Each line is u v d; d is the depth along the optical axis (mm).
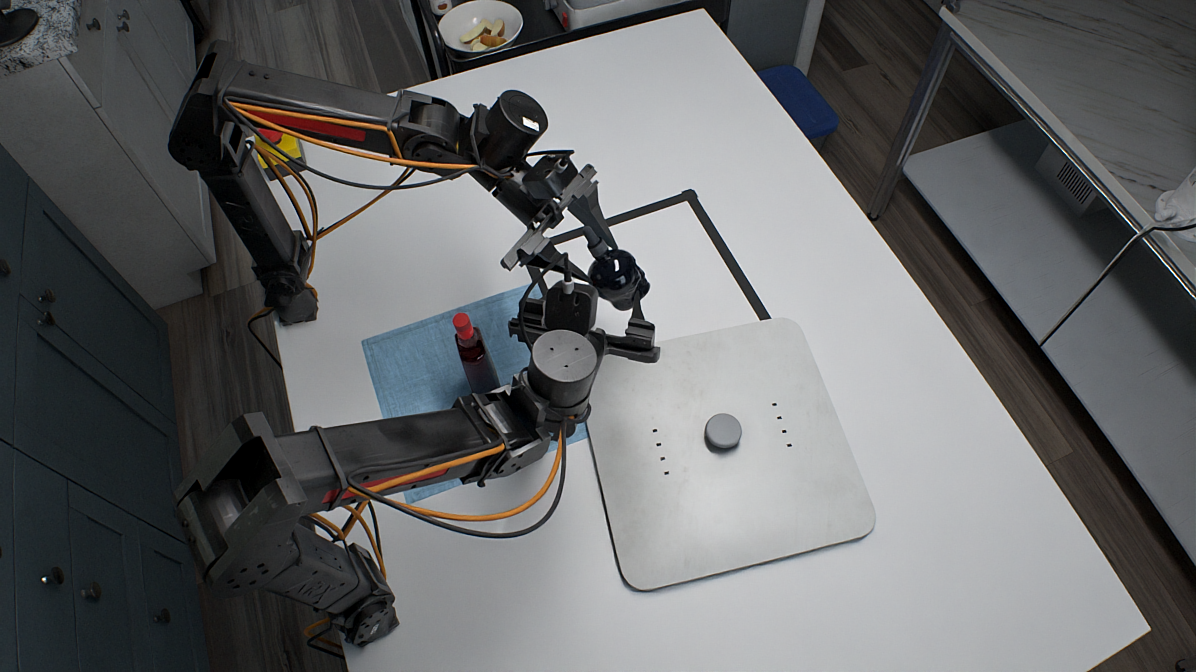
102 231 1851
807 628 843
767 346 1011
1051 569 867
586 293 703
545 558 892
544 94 1311
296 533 614
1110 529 1763
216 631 1679
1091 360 1754
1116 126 1432
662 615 855
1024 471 934
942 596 856
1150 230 1274
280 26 2856
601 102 1297
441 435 630
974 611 845
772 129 1257
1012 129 2169
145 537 1491
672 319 1063
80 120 1579
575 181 885
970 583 863
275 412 1977
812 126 2156
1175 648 1603
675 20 1416
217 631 1679
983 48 1568
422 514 537
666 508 894
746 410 956
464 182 1205
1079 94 1482
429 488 938
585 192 855
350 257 1131
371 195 1195
